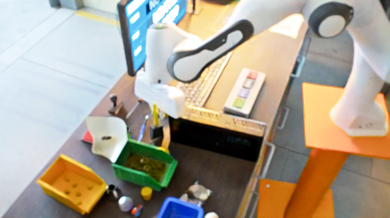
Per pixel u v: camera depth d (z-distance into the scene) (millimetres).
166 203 1006
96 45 3093
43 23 3331
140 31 1186
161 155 1145
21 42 3118
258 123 1123
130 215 1041
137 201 1074
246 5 896
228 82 1452
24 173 2171
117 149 1184
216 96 1395
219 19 1775
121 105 1342
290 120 2510
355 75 1170
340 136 1278
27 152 2283
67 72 2838
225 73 1491
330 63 2966
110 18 3396
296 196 1762
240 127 1110
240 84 1401
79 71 2848
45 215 1035
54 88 2707
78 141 1230
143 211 1051
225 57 1535
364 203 2058
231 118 1136
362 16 919
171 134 1200
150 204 1068
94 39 3154
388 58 1003
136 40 1179
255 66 1526
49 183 1088
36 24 3319
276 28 1731
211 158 1189
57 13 3455
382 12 944
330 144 1252
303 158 2282
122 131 1184
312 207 1743
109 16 3420
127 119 1305
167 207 1011
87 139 1219
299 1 872
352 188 2129
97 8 3508
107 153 1189
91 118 1200
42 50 3038
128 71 1237
